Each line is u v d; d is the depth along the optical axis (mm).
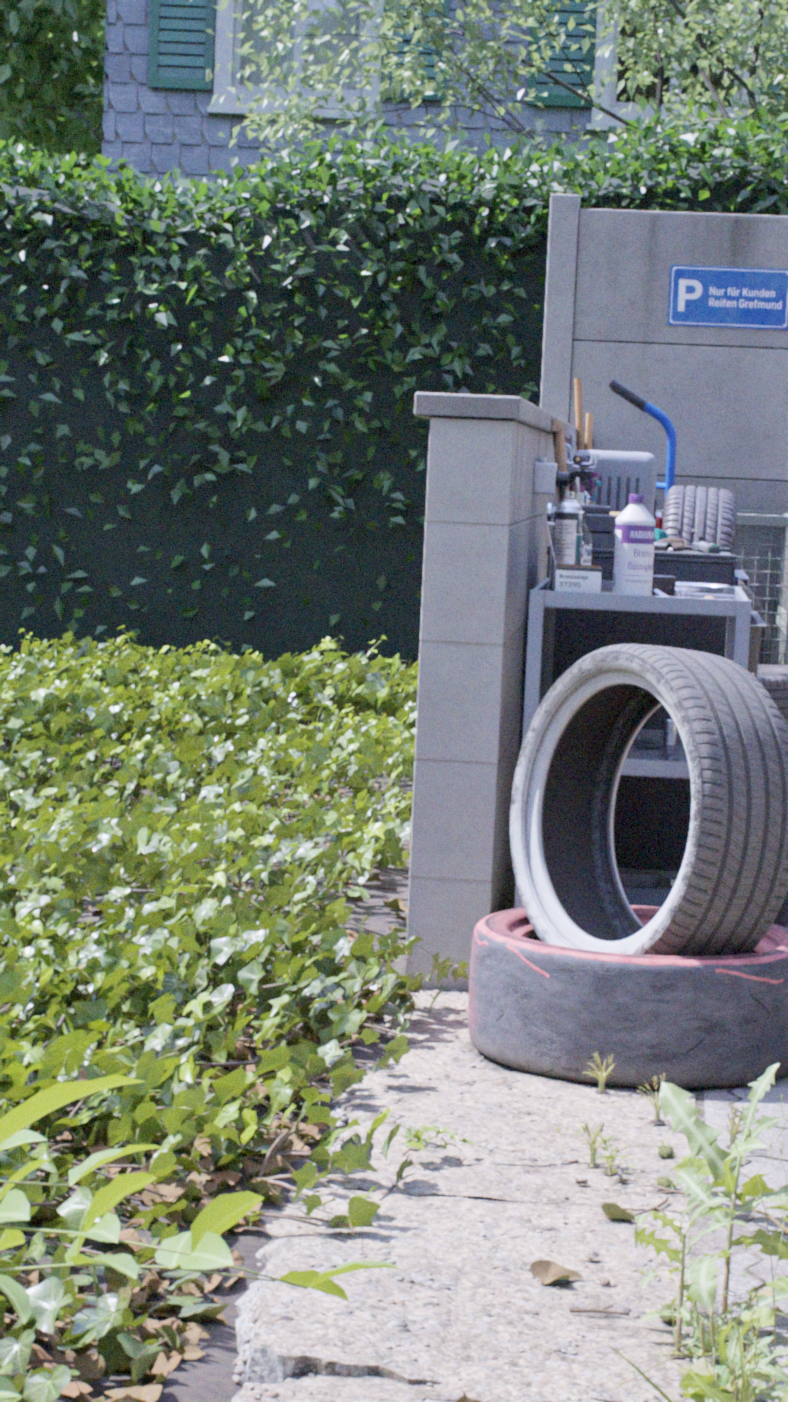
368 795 8676
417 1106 4749
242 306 12814
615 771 5464
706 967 4938
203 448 12846
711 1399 2951
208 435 12708
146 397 12871
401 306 12747
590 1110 4778
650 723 6588
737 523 10201
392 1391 3290
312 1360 3343
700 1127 3614
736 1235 4027
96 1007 4958
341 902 6055
